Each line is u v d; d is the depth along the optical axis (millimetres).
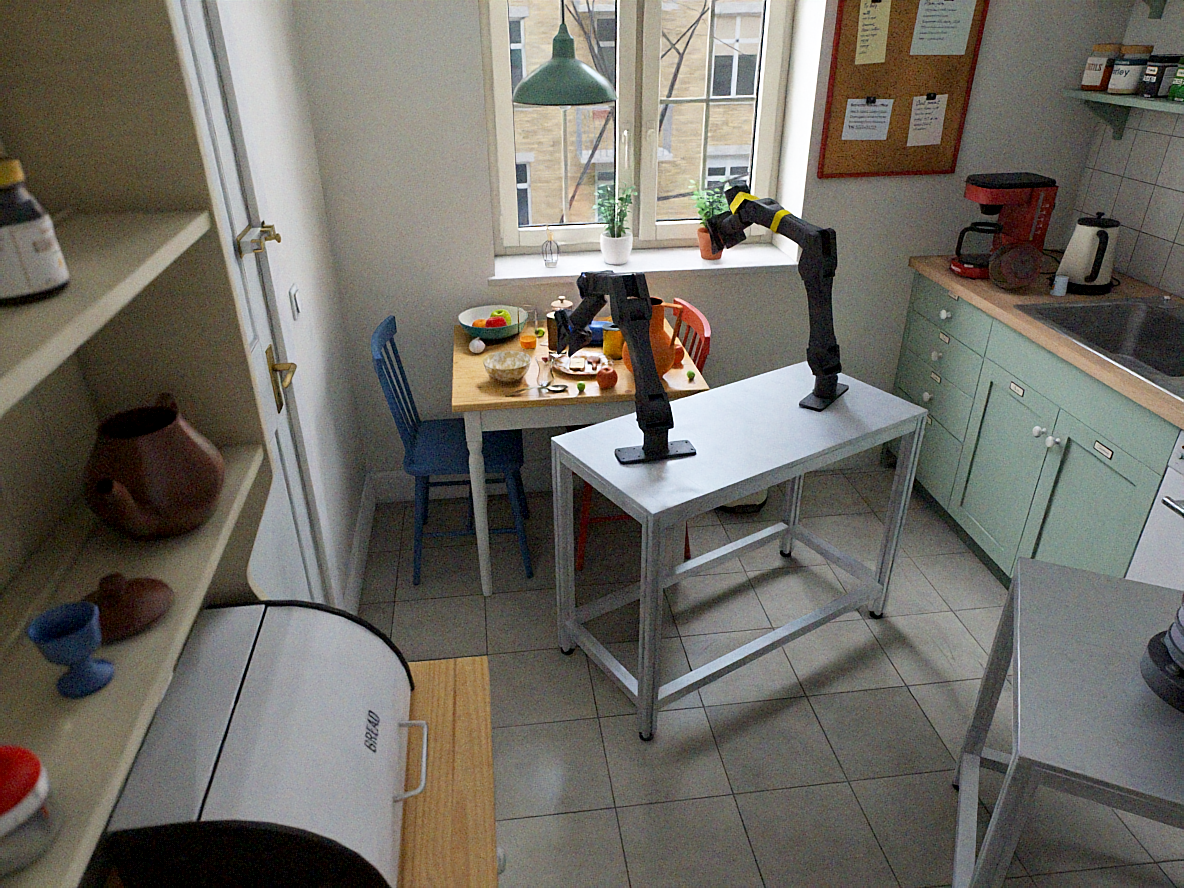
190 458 844
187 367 987
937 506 3208
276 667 1025
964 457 2908
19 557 820
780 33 2923
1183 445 1974
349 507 2846
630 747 2243
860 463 3531
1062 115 2934
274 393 1966
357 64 2594
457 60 2621
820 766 2178
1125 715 1400
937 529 3124
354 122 2673
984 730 1986
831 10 2680
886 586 2618
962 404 2896
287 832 839
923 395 3091
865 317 3223
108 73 832
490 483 3363
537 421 2523
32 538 844
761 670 2490
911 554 2989
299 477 2162
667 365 2497
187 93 849
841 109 2821
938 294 2998
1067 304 2616
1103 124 2932
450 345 3078
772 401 2395
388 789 1001
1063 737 1360
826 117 2820
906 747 2228
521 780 2153
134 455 814
